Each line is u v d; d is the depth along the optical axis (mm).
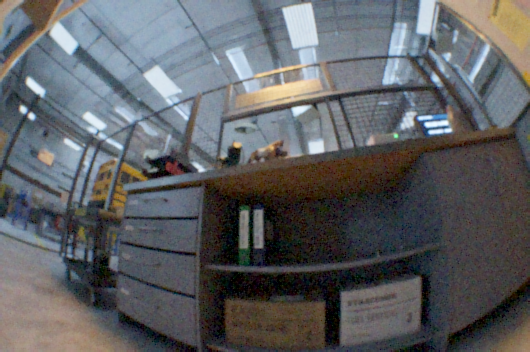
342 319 559
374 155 664
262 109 1661
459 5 509
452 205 481
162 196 945
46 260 1101
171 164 1137
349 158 688
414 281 508
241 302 684
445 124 925
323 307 593
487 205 394
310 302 617
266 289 940
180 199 895
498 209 354
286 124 4083
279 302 650
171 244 802
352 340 496
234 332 624
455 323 270
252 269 688
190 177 874
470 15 460
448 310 318
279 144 906
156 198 899
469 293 298
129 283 776
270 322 616
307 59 6025
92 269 833
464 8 476
